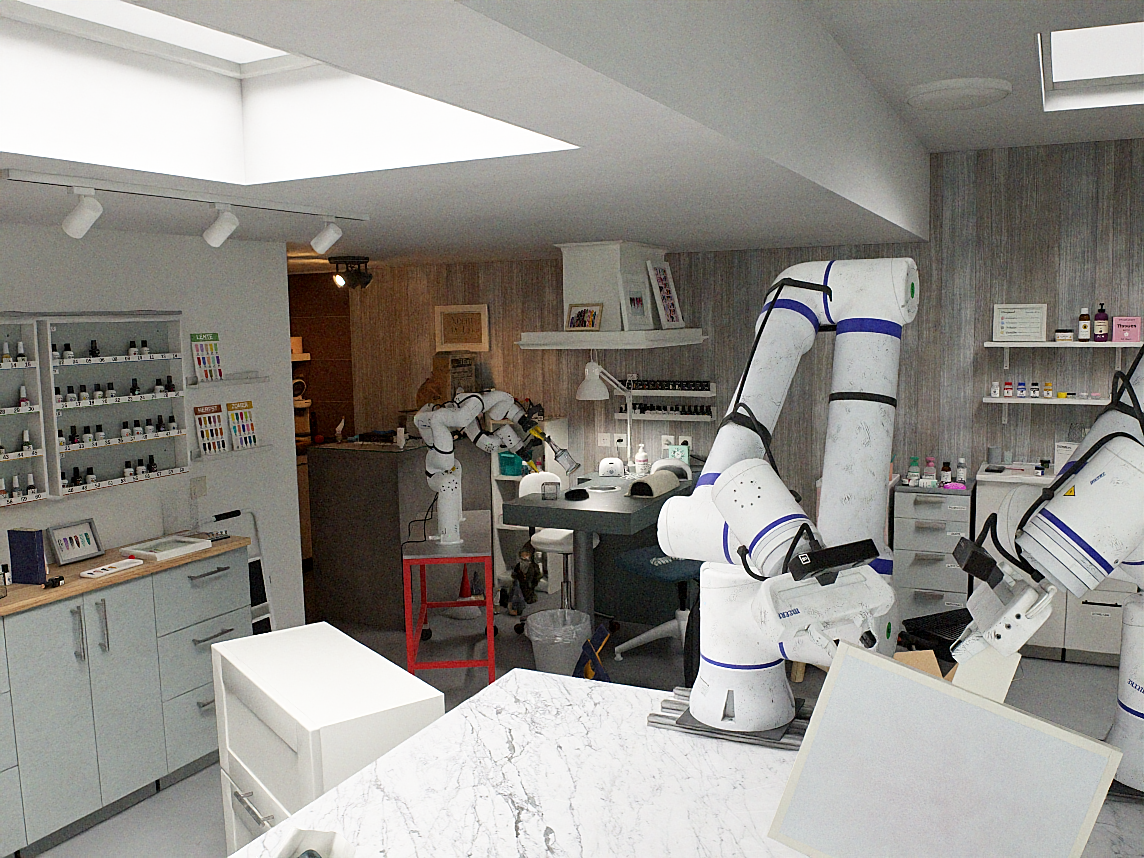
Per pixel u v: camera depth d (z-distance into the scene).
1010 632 1.027
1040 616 1.023
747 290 5.560
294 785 2.356
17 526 3.309
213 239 2.741
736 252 5.565
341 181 2.539
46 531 3.376
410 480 5.376
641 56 1.603
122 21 2.125
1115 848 1.387
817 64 2.727
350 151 2.387
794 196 3.060
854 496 1.719
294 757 2.337
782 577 1.288
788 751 1.747
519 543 6.388
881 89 3.587
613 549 5.435
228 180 2.495
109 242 3.605
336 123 2.398
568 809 1.557
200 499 4.041
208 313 4.048
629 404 5.787
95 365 3.563
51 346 3.322
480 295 6.345
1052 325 4.877
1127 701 1.540
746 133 2.137
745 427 1.649
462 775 1.681
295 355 6.882
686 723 1.819
